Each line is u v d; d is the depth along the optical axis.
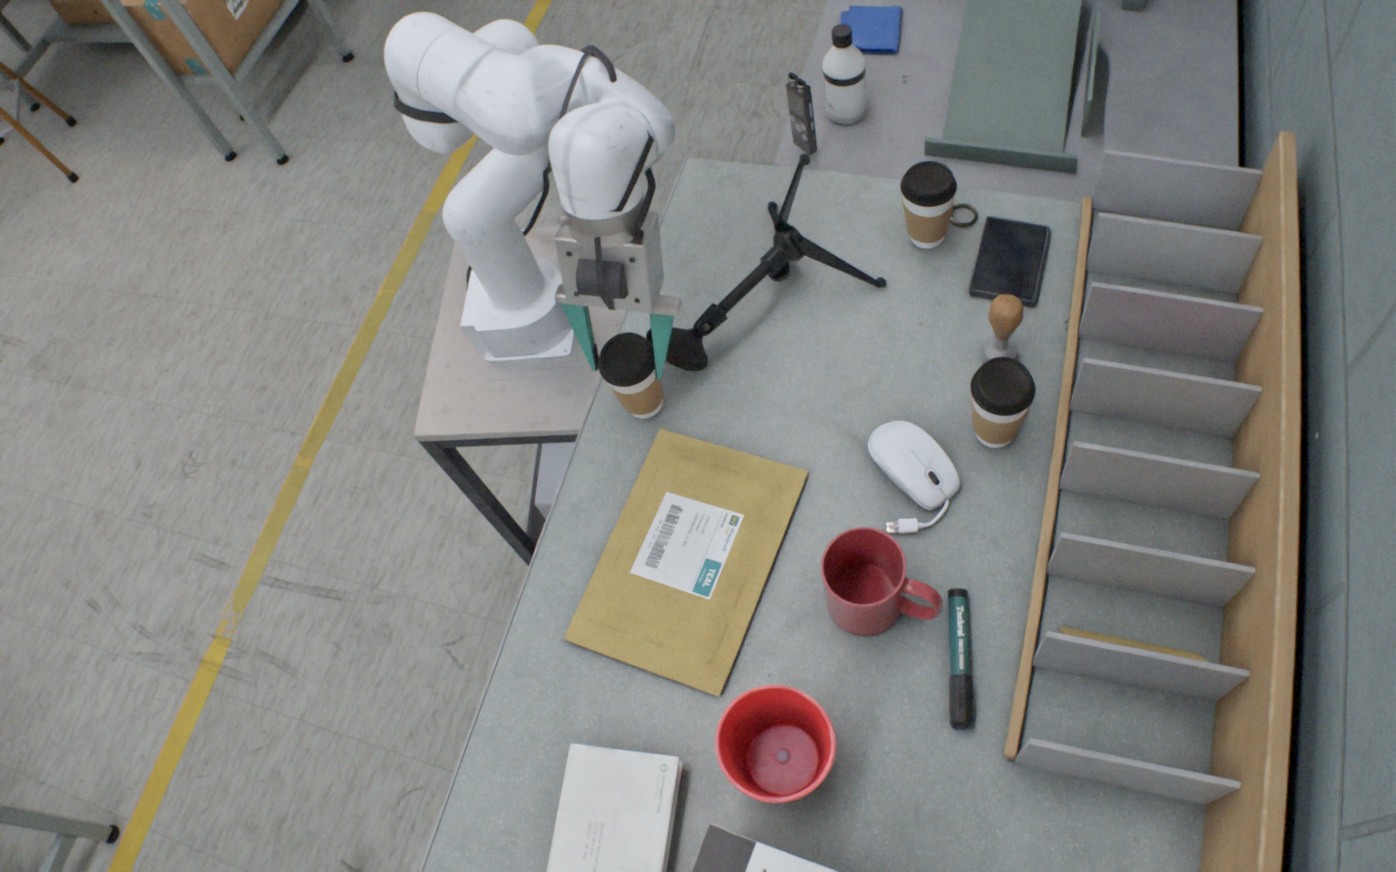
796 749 0.941
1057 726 0.915
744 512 1.056
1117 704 0.914
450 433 1.345
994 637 0.966
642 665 1.006
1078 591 0.972
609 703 1.002
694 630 1.005
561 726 0.999
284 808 1.824
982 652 0.961
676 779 0.938
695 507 1.070
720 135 2.452
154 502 2.223
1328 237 0.915
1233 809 0.776
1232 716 0.834
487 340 1.344
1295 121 1.089
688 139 2.464
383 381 2.267
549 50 0.883
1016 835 0.875
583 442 1.153
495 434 1.337
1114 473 0.963
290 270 2.497
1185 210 1.139
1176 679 0.867
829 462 1.087
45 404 2.440
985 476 1.048
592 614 1.038
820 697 0.969
